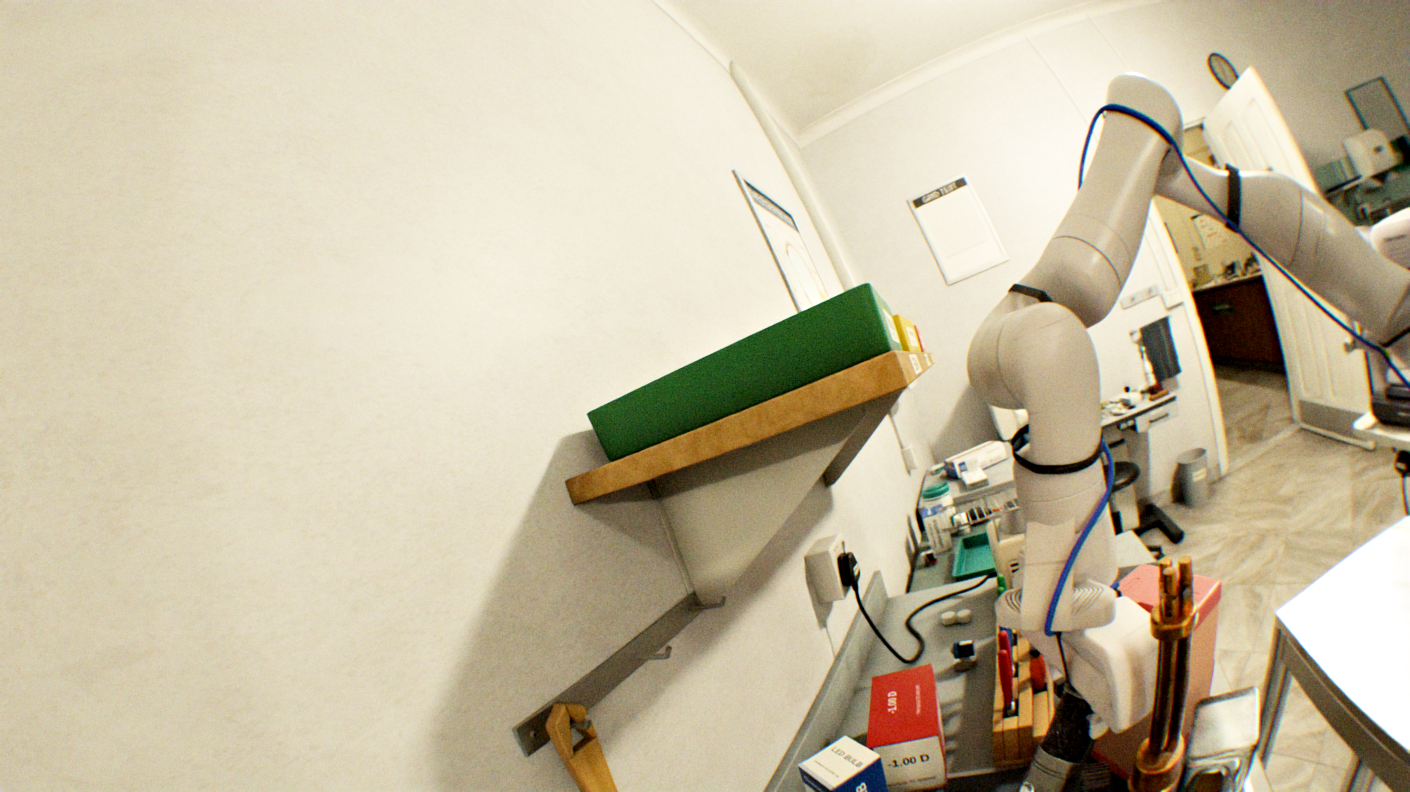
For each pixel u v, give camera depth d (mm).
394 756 237
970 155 2324
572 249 532
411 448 317
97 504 158
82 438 158
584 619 381
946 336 2641
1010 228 2285
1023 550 360
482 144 471
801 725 581
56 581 128
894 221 2696
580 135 641
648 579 454
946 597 867
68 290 156
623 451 414
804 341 318
